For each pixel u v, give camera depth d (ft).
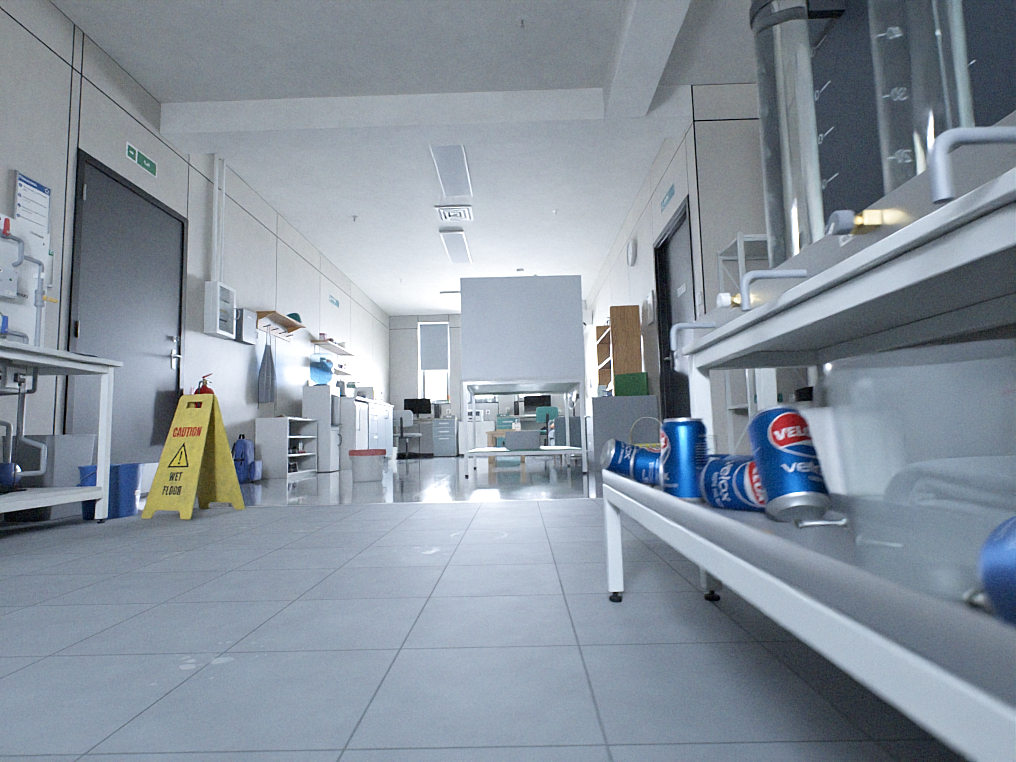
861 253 1.929
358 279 28.724
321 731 2.202
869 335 3.318
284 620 3.587
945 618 0.775
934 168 1.285
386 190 18.562
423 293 31.818
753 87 13.300
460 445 34.792
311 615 3.676
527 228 22.280
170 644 3.208
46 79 10.206
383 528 7.218
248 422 17.492
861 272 2.000
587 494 10.694
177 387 13.898
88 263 11.102
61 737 2.207
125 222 12.194
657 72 11.637
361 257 25.286
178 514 9.232
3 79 9.338
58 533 7.505
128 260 12.256
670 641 3.055
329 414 20.883
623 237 22.035
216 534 7.082
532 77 12.911
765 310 2.682
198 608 3.899
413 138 13.947
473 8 10.790
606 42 11.820
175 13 10.722
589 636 3.163
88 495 8.133
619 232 22.837
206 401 9.261
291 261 21.215
